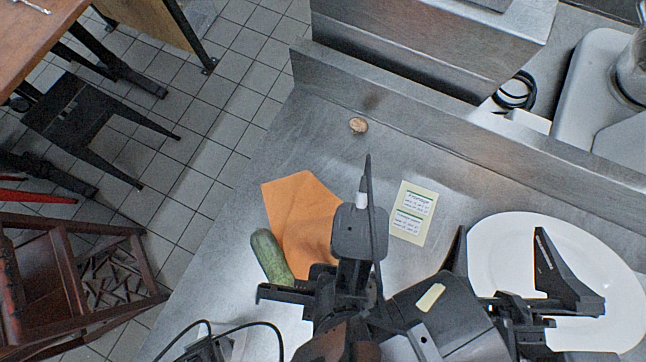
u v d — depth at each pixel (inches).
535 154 20.26
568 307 11.39
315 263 11.31
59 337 34.73
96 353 52.73
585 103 24.17
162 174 62.10
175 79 68.66
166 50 71.02
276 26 72.59
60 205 60.51
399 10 17.25
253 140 64.03
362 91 23.08
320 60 22.02
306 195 23.64
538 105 26.35
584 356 8.20
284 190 24.37
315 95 26.98
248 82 68.17
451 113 20.62
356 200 9.43
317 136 25.79
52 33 36.88
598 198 21.50
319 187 23.99
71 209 60.24
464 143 23.09
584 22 28.83
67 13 37.71
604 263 21.73
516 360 10.68
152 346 21.30
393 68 22.06
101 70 64.51
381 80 21.44
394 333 5.80
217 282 22.48
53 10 37.88
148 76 69.01
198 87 67.98
